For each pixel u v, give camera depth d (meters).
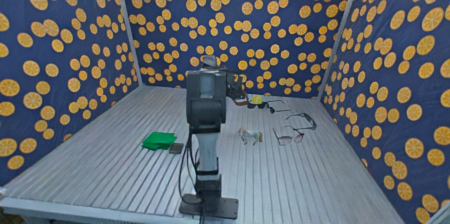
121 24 1.213
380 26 0.825
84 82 0.971
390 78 0.742
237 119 1.127
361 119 0.900
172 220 0.598
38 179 0.702
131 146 0.880
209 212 0.604
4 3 0.630
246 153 0.878
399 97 0.692
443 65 0.547
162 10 1.204
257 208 0.644
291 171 0.795
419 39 0.631
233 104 1.316
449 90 0.525
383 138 0.751
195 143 0.920
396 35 0.731
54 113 0.830
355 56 0.996
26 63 0.708
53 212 0.604
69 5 0.855
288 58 1.286
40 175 0.717
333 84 1.215
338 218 0.632
